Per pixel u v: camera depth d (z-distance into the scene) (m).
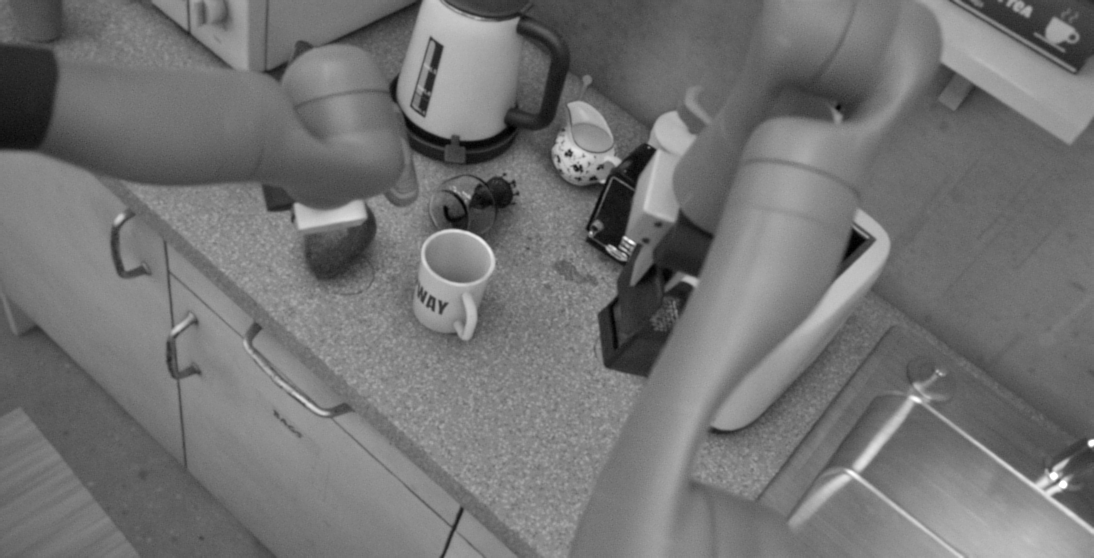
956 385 1.253
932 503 1.295
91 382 1.946
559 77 1.197
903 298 1.313
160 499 1.837
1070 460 1.176
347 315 1.095
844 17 0.530
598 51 1.412
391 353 1.079
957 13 0.896
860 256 1.181
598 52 1.413
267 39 1.240
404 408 1.041
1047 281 1.172
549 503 1.015
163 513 1.823
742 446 1.120
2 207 1.583
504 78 1.221
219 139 0.562
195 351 1.389
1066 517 1.183
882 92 0.542
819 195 0.518
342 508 1.360
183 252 1.128
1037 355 1.234
